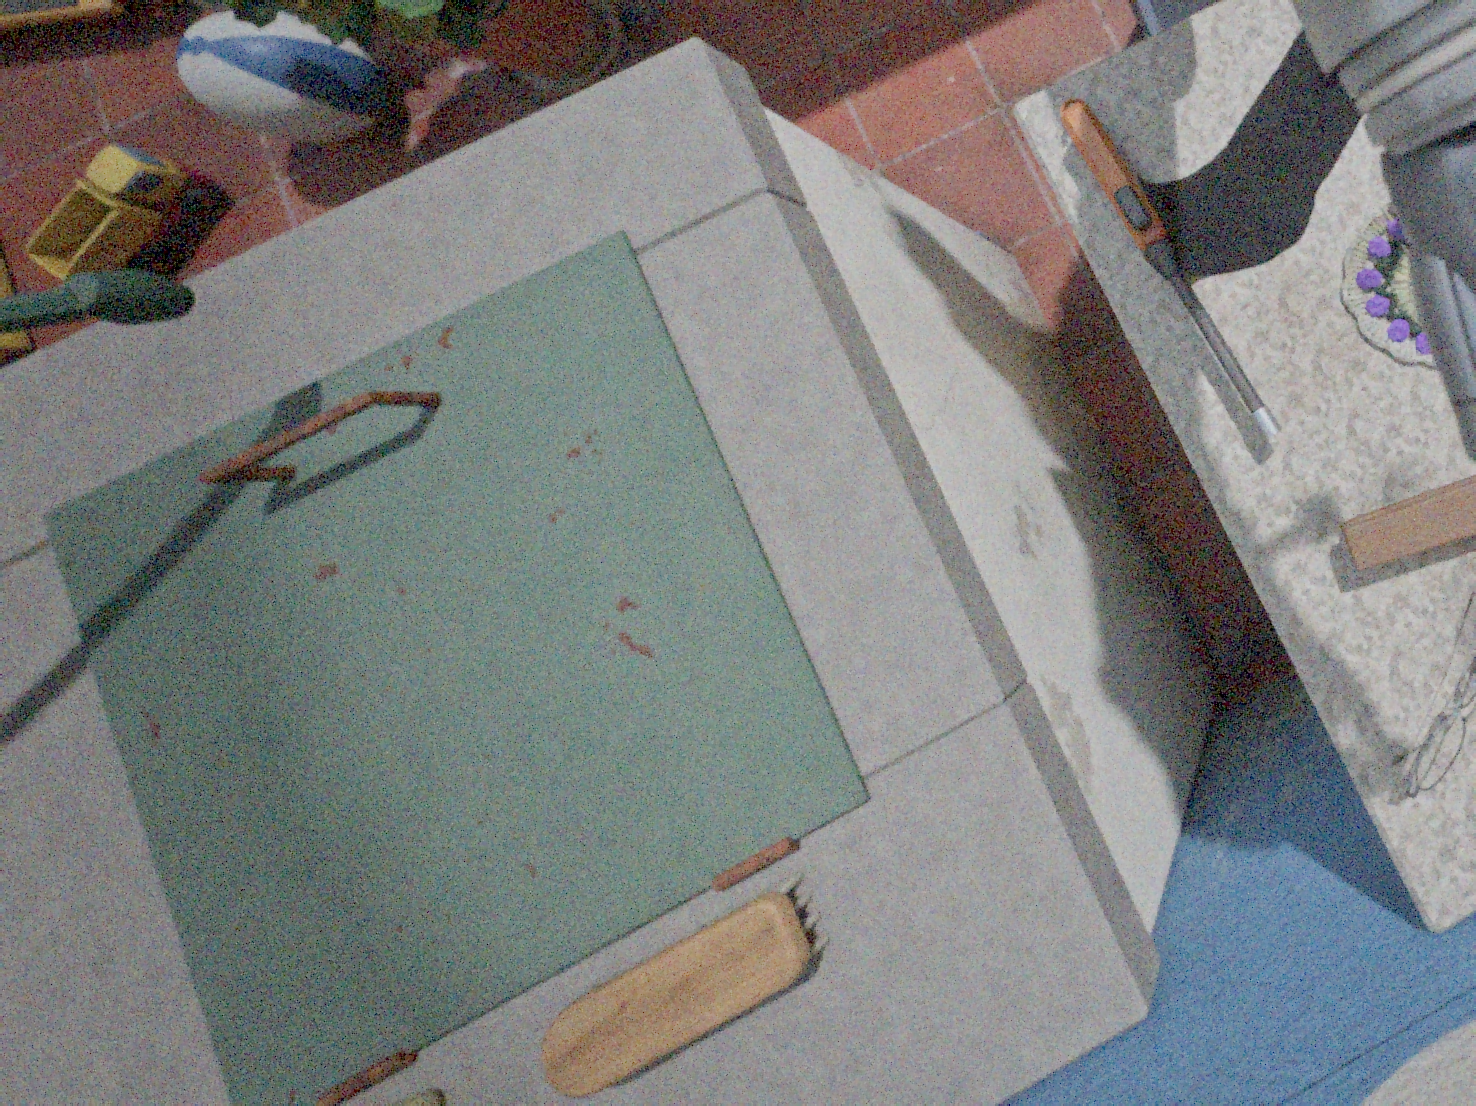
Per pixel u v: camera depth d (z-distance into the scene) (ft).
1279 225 1.665
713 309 1.913
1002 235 4.355
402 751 1.758
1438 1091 1.205
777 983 1.601
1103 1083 1.612
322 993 1.694
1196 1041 1.588
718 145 1.966
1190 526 4.155
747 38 4.501
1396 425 1.621
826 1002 1.716
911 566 1.836
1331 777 2.393
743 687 1.778
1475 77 0.517
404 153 4.406
